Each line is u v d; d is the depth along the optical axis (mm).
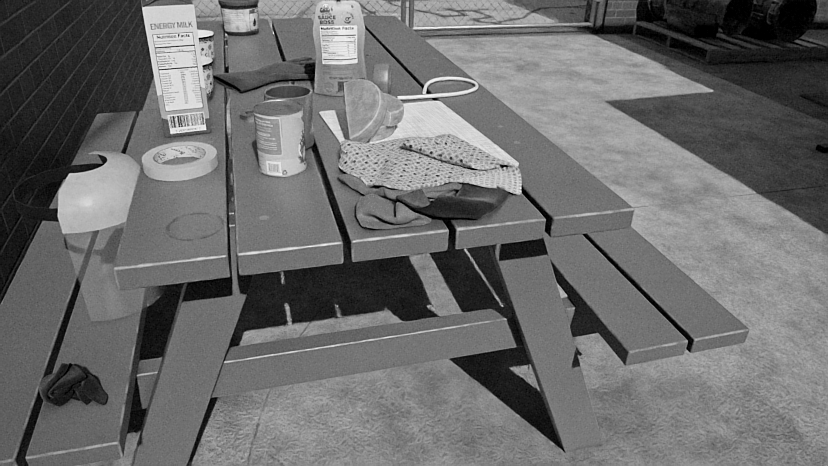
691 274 2067
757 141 3198
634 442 1432
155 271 746
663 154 2998
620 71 4336
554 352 1221
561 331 1196
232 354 1081
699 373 1642
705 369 1657
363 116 1063
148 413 1029
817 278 2065
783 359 1699
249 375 1093
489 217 866
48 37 1811
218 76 1375
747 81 4224
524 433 1449
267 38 1791
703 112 3590
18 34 1561
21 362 995
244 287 956
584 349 1718
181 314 950
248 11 1787
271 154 945
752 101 3817
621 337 1096
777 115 3590
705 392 1580
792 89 4091
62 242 1325
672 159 2946
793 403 1551
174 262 748
